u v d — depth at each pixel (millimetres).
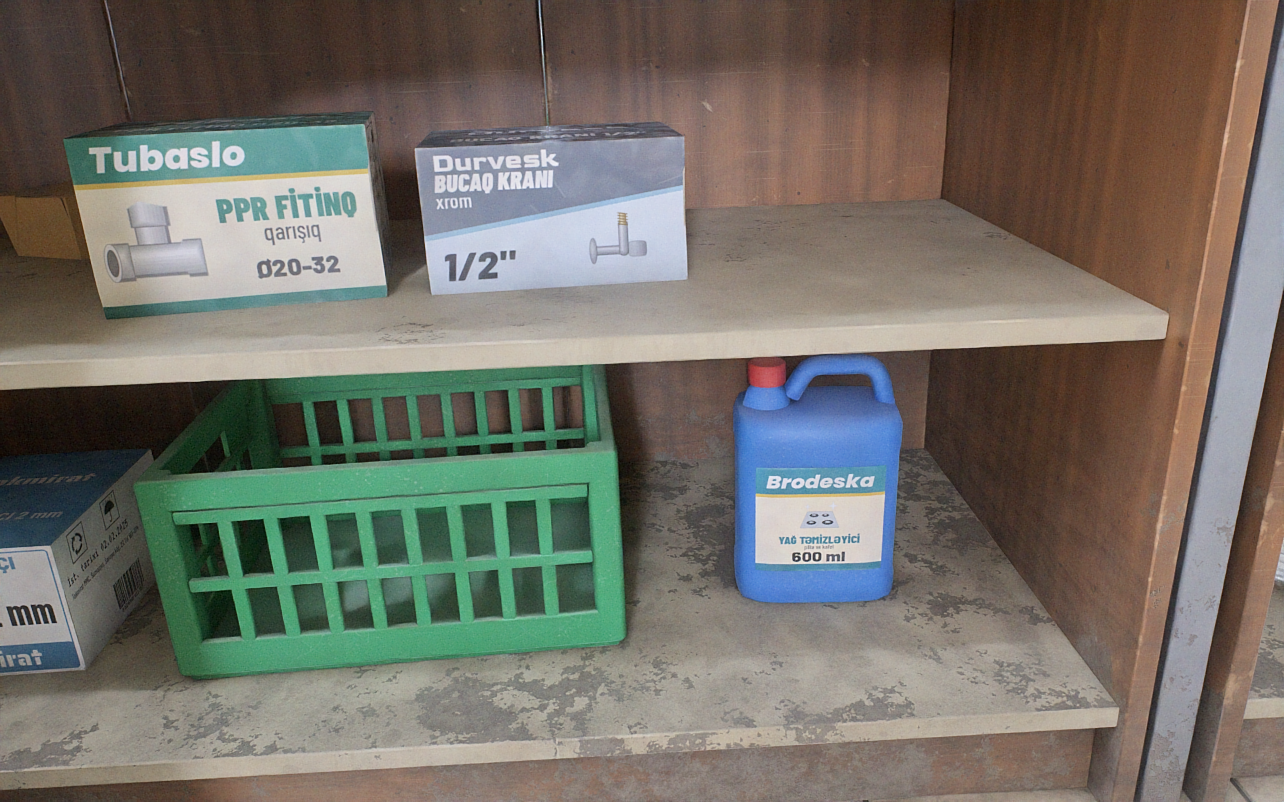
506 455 836
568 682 868
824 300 775
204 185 766
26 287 901
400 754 796
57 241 1009
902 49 1141
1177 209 698
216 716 838
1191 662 801
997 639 910
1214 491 745
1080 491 870
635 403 1282
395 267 934
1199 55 663
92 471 1008
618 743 802
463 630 887
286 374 696
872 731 810
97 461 1032
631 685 862
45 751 803
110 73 1108
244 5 1090
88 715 844
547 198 814
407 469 826
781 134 1168
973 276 833
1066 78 861
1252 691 829
